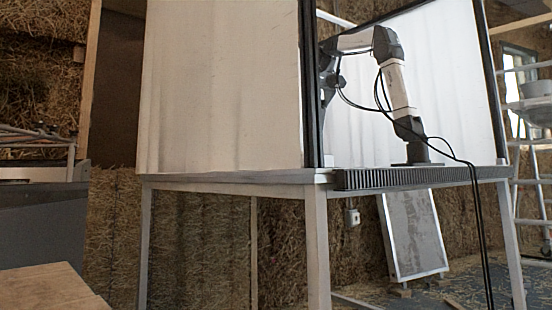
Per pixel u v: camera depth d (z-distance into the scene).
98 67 2.006
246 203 2.098
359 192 0.734
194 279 1.759
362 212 2.716
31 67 1.501
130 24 2.179
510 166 1.250
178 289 1.723
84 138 1.572
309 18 0.720
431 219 2.742
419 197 2.766
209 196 1.917
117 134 2.007
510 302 2.204
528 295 2.313
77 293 0.379
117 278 1.558
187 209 1.821
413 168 0.814
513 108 2.268
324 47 1.296
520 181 2.173
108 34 2.079
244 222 2.026
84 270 1.472
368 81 1.952
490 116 1.420
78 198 1.053
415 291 2.476
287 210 2.312
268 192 0.765
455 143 1.525
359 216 2.795
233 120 0.885
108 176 1.602
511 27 2.308
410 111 1.006
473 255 3.343
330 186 0.681
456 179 0.951
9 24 1.479
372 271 2.688
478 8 1.461
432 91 1.640
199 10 1.116
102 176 1.584
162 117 1.257
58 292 0.383
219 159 0.889
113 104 2.023
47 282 0.420
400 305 2.224
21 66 1.502
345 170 0.657
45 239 0.870
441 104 1.584
